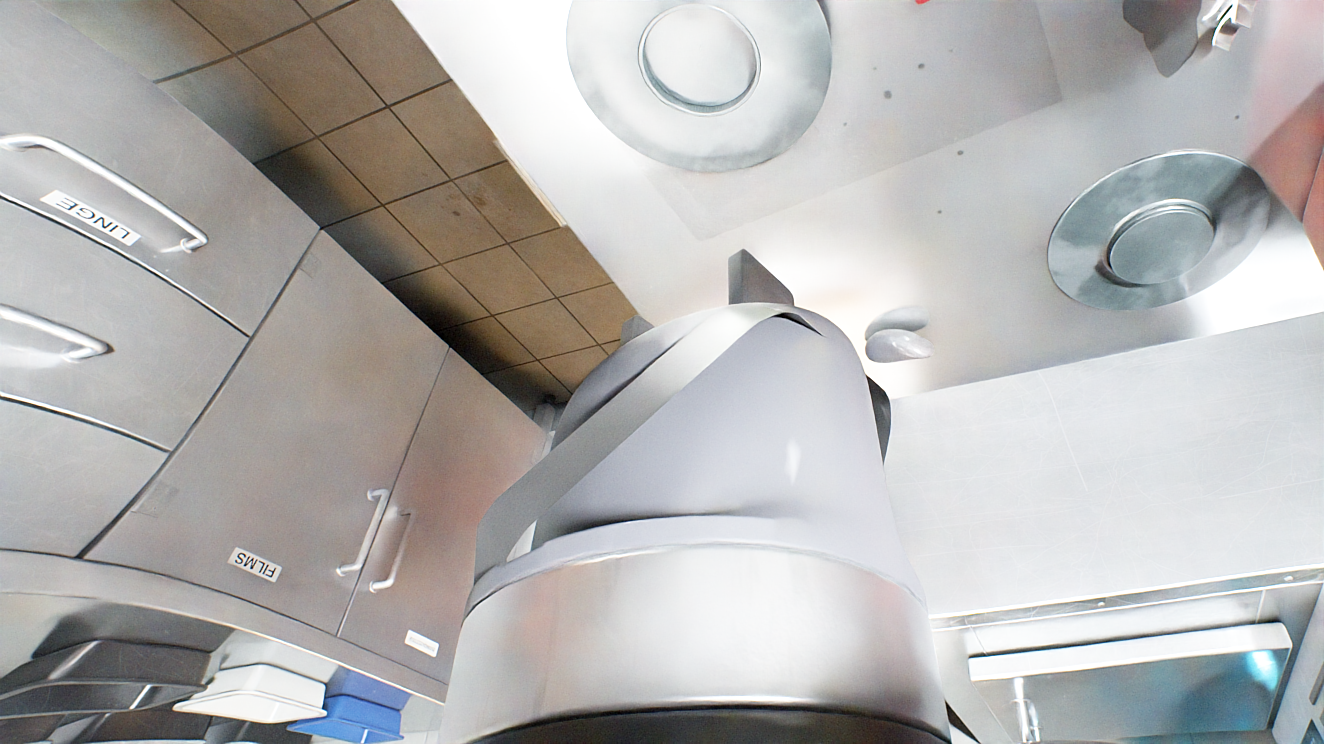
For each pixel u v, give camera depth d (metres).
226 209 1.347
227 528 1.224
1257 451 0.795
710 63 0.432
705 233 0.535
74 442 1.090
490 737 0.089
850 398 0.132
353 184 1.649
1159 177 0.488
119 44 1.419
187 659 1.242
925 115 0.460
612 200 0.514
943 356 0.635
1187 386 0.872
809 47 0.414
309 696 1.388
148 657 1.208
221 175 1.353
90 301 1.138
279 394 1.365
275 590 1.274
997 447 0.912
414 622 1.531
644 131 0.457
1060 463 0.870
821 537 0.105
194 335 1.245
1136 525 0.794
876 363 0.644
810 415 0.124
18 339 1.077
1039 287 0.570
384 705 1.544
